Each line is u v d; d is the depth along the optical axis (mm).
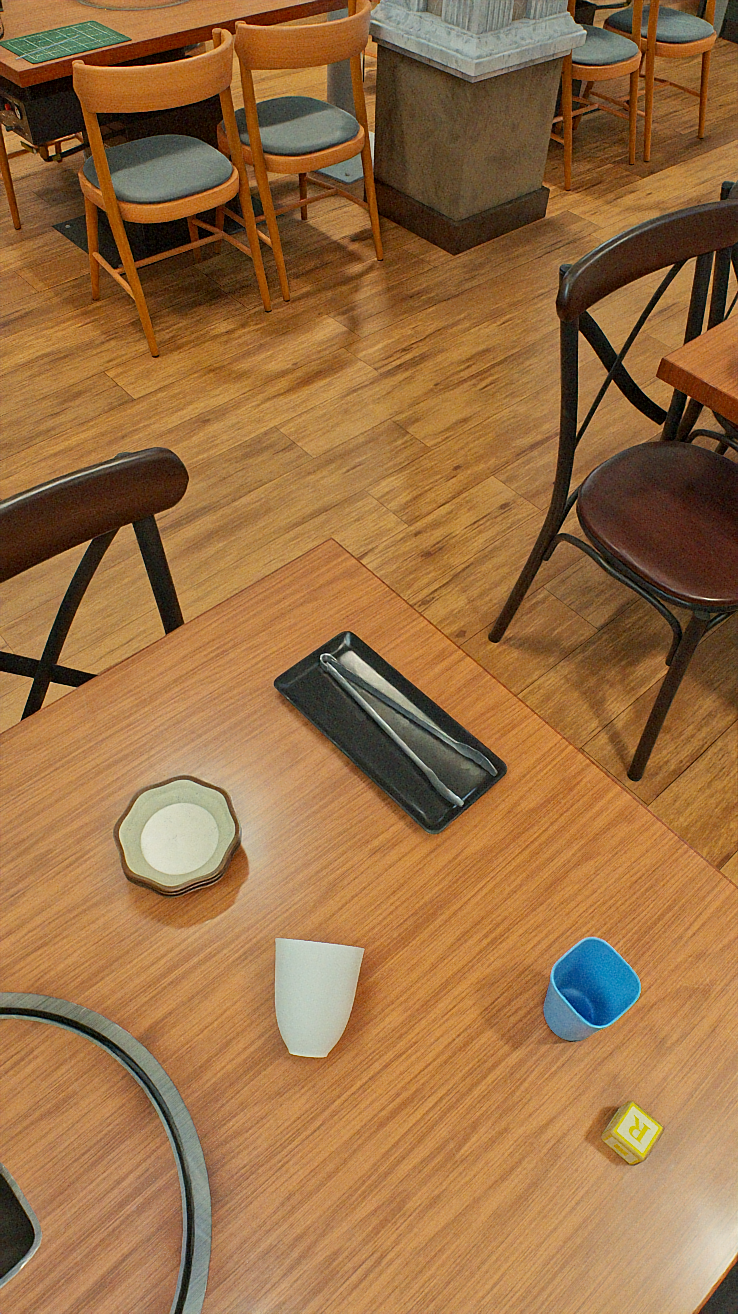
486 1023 775
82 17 2434
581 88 4158
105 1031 760
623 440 2462
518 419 2505
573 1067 754
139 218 2373
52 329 2724
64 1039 756
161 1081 736
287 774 927
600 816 907
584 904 847
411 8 2692
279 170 2594
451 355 2694
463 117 2753
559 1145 715
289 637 1042
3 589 2048
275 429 2443
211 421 2457
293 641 1038
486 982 798
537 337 2772
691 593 1482
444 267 3028
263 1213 679
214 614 1060
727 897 855
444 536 2200
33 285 2885
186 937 815
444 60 2637
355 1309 641
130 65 2663
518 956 814
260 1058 751
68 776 917
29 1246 688
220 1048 755
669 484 1660
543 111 2951
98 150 2254
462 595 2079
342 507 2254
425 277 2981
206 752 940
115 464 982
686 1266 663
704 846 1692
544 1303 646
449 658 1029
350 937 820
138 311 2549
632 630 2028
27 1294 639
